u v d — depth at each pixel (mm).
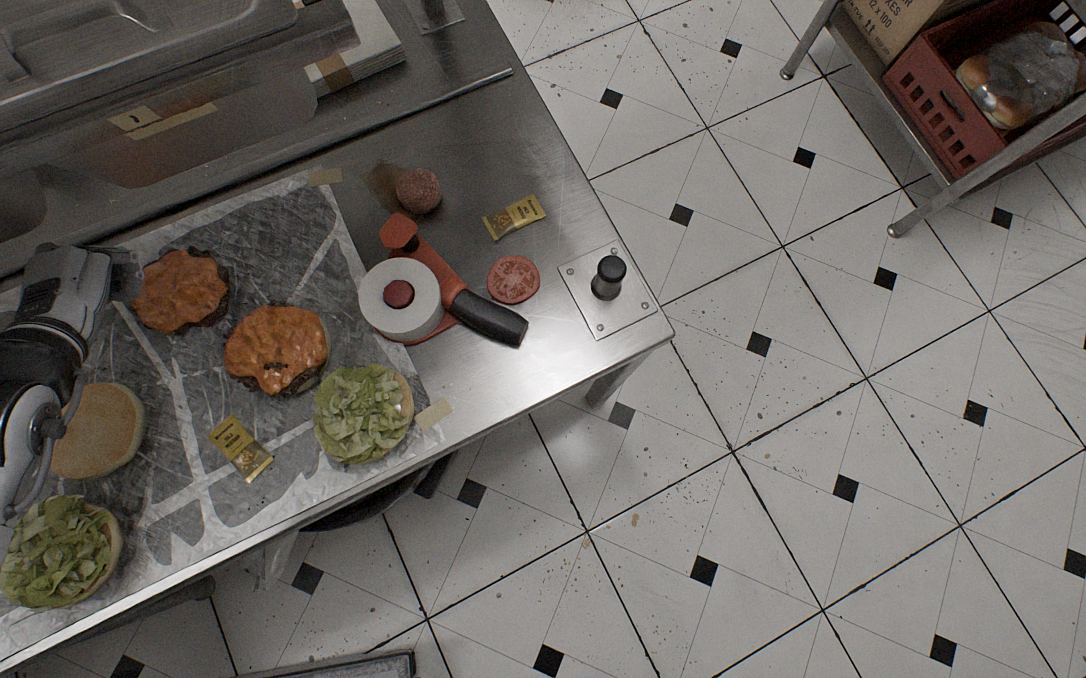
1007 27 1669
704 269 1700
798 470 1565
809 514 1537
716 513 1526
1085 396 1655
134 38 388
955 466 1588
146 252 747
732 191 1769
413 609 1436
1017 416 1631
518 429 1558
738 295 1684
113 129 400
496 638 1428
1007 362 1670
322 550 1460
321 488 683
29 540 614
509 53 852
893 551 1523
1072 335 1701
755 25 1928
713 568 1492
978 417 1625
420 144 808
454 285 711
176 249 742
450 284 711
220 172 783
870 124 1852
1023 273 1744
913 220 1649
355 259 757
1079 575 1530
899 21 1521
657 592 1472
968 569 1521
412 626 1426
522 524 1498
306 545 1462
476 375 730
